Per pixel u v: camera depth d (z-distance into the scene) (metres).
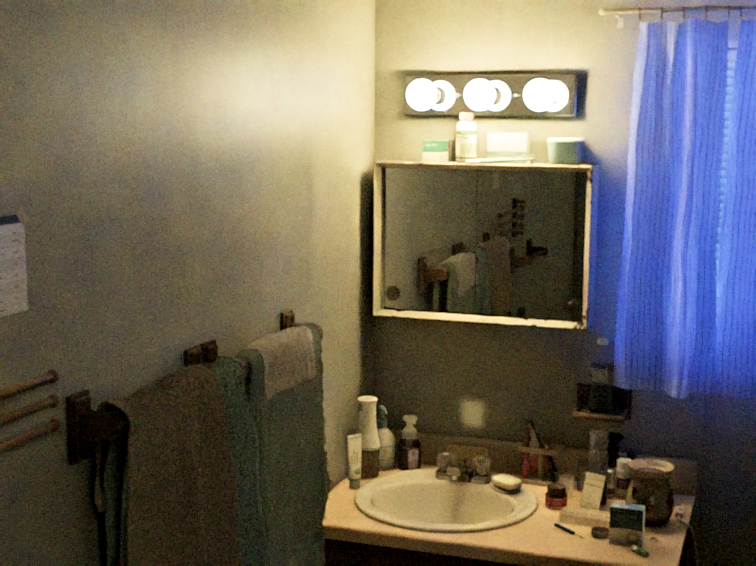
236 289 2.482
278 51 2.618
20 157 1.757
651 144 2.904
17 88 1.741
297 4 2.704
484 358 3.242
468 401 3.276
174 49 2.177
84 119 1.911
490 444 3.249
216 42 2.334
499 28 3.097
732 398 3.028
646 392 3.102
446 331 3.269
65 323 1.892
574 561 2.635
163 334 2.197
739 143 2.812
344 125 3.033
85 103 1.911
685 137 2.848
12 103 1.731
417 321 3.294
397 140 3.238
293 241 2.758
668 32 2.870
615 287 3.090
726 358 2.906
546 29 3.055
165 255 2.188
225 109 2.387
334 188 2.990
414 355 3.312
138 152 2.075
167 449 1.988
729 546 3.086
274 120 2.618
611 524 2.709
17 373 1.779
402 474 3.199
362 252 3.217
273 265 2.657
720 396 2.926
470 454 3.243
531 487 3.123
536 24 3.062
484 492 3.093
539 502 3.003
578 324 3.027
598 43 3.015
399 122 3.228
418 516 3.130
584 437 3.177
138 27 2.053
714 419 3.052
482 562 2.743
